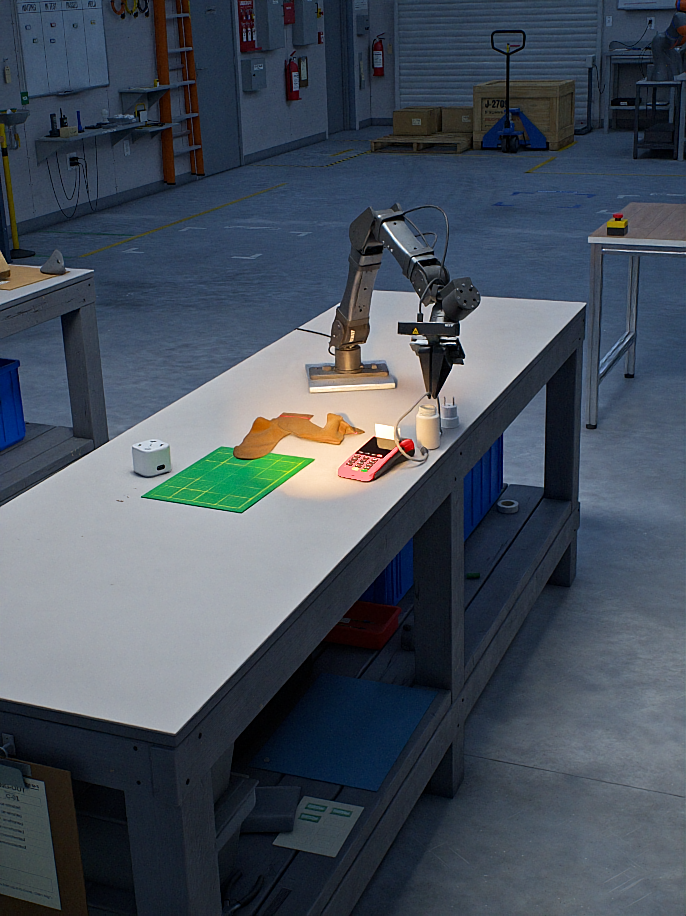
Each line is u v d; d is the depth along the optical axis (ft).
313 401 9.878
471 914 8.692
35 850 6.057
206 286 26.888
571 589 13.184
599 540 14.287
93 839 6.618
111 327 23.947
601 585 13.246
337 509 7.858
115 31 36.265
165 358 21.839
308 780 8.562
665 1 48.473
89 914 6.694
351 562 7.358
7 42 31.970
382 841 8.375
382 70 53.200
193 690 5.910
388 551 7.923
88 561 7.276
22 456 14.685
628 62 47.916
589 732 10.709
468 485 11.906
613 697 11.208
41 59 33.229
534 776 10.152
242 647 6.275
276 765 8.723
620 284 25.740
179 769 5.668
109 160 36.652
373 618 10.598
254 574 7.040
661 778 10.068
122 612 6.670
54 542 7.542
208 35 41.103
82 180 35.533
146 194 38.627
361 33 52.004
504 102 45.147
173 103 39.549
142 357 21.948
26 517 7.913
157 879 5.936
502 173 40.387
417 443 8.822
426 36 52.209
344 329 10.099
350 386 10.076
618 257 28.133
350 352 10.218
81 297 14.603
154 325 23.974
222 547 7.391
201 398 10.049
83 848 6.685
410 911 8.741
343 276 27.322
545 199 35.547
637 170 39.976
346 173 41.591
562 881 8.973
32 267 14.935
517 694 11.311
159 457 8.473
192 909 5.945
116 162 36.992
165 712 5.740
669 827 9.493
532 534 12.156
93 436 15.152
